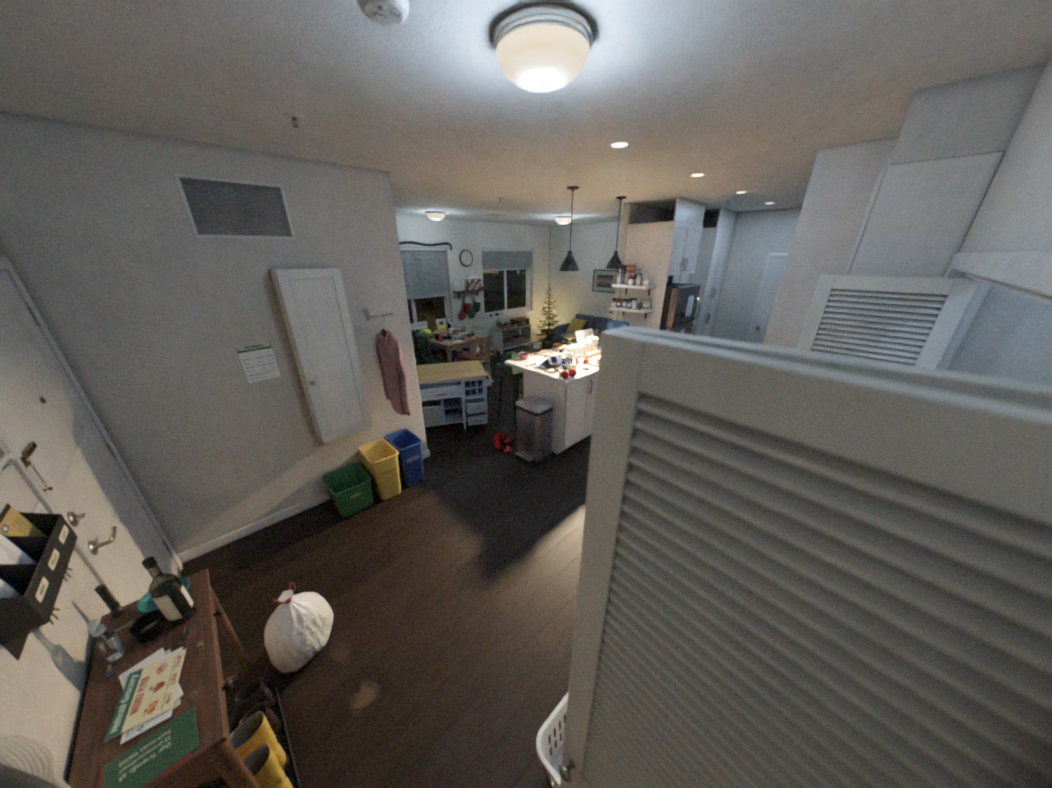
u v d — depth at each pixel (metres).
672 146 2.055
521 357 4.015
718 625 0.393
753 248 5.254
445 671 1.816
